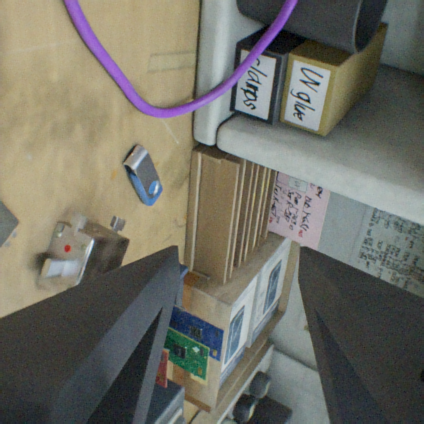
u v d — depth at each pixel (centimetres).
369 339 9.0
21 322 9.3
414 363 7.9
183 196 55.6
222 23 45.5
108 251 41.5
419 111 55.2
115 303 10.3
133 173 45.5
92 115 39.4
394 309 9.9
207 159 53.4
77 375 7.9
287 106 49.2
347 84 49.0
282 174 62.0
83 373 8.1
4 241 35.5
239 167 53.5
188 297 61.9
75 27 35.0
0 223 34.6
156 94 45.2
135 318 10.7
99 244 40.2
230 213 55.0
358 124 52.2
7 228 35.3
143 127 45.3
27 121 34.4
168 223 54.9
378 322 9.4
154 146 47.7
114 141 42.7
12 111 33.1
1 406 7.1
